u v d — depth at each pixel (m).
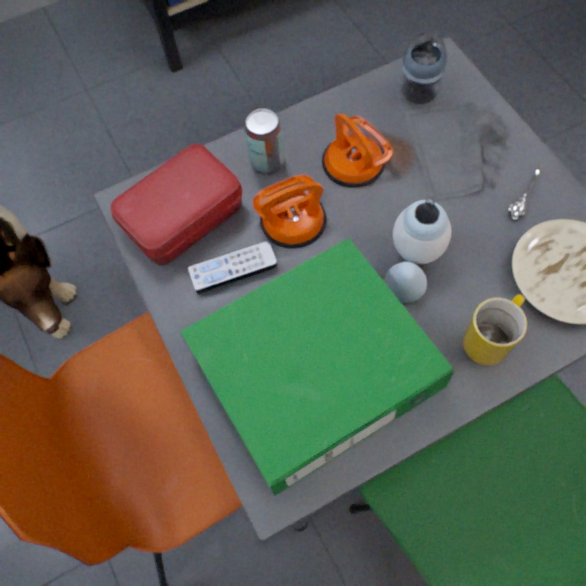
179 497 1.212
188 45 2.337
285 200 1.132
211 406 0.996
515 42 2.297
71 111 2.220
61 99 2.245
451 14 2.365
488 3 2.384
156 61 2.310
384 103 1.244
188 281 1.091
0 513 0.878
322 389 0.926
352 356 0.947
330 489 0.938
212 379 0.945
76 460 1.208
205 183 1.086
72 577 1.583
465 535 1.173
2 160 2.138
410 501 1.190
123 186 1.179
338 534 1.607
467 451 1.240
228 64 2.292
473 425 1.260
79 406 1.283
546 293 1.054
